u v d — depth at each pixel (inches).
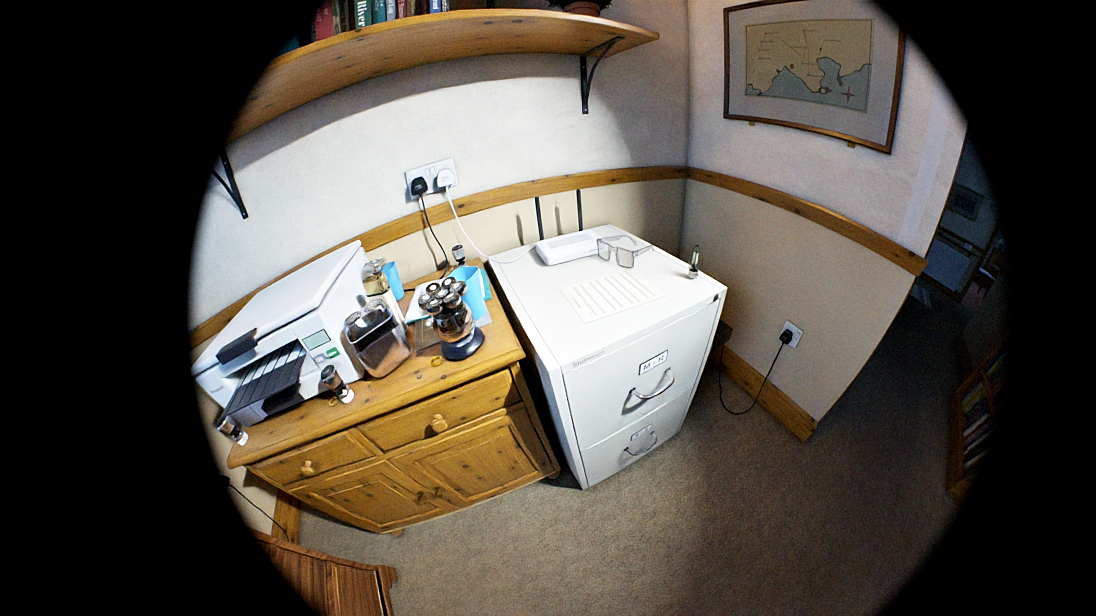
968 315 54.23
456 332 15.98
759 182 31.20
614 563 24.74
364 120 15.70
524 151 27.87
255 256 13.17
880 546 15.77
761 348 40.96
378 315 13.84
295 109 10.01
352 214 19.93
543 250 28.75
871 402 37.48
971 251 50.89
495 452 23.60
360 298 18.13
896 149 12.99
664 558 24.76
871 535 17.87
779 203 29.49
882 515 19.40
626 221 41.33
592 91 27.18
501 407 20.98
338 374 12.45
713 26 22.66
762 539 24.14
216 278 9.79
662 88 31.03
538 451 27.32
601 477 34.04
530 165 29.25
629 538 27.61
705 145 36.32
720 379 49.28
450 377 16.16
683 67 30.08
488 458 23.54
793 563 19.76
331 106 12.53
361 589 11.80
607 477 35.42
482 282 25.26
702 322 24.82
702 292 23.73
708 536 26.41
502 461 25.03
